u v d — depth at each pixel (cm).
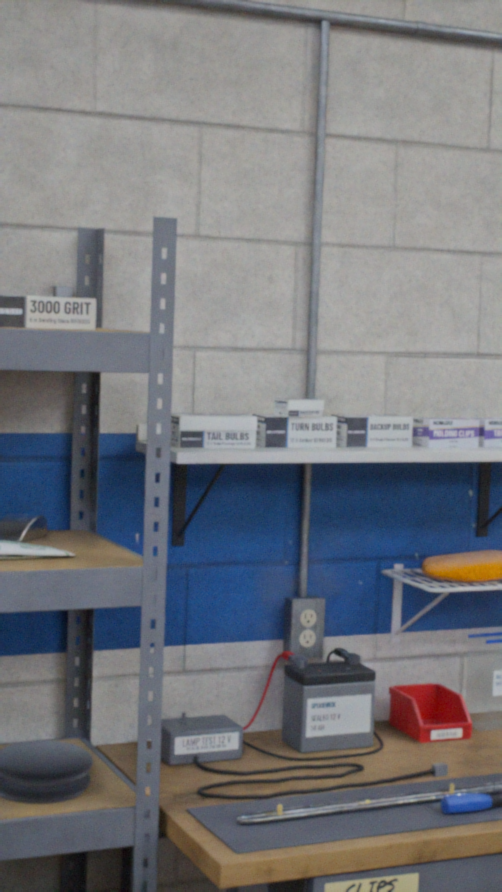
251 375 274.4
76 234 258.5
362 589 288.2
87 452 260.9
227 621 277.4
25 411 258.0
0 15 249.6
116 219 261.2
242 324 272.7
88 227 259.3
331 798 240.8
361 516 286.6
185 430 250.7
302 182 274.7
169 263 221.6
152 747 228.2
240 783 247.6
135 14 258.9
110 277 261.8
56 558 229.6
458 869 228.7
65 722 264.2
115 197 260.7
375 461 258.2
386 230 282.6
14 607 217.5
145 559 224.7
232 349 272.4
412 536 291.5
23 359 214.4
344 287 280.3
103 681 268.7
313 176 275.5
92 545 243.6
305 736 266.1
